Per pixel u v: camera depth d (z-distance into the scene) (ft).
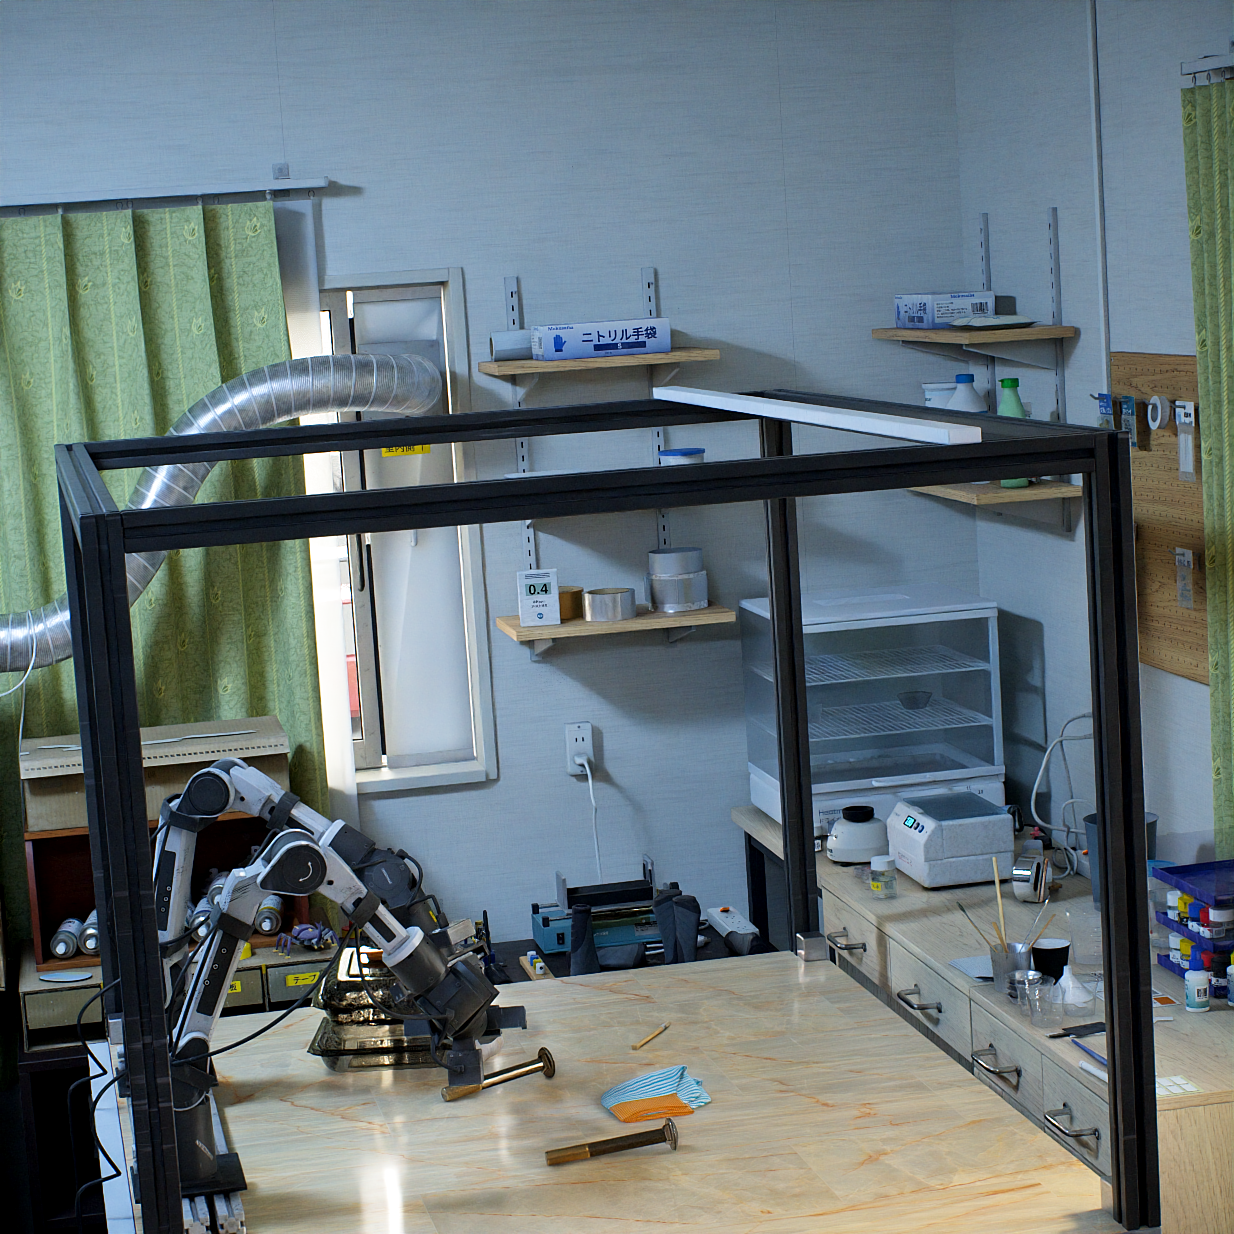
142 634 16.300
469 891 17.091
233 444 13.075
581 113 16.684
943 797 15.217
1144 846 9.671
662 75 16.755
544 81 16.618
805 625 17.325
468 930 11.582
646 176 16.806
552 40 16.600
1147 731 14.965
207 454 13.025
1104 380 15.035
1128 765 9.643
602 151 16.735
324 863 10.567
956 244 17.240
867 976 15.345
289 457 16.239
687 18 16.746
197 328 16.164
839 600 16.739
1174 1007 12.264
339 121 16.404
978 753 16.266
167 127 16.211
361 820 16.907
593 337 16.090
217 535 8.865
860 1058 12.120
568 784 17.139
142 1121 9.026
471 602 16.910
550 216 16.717
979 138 16.771
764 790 16.791
